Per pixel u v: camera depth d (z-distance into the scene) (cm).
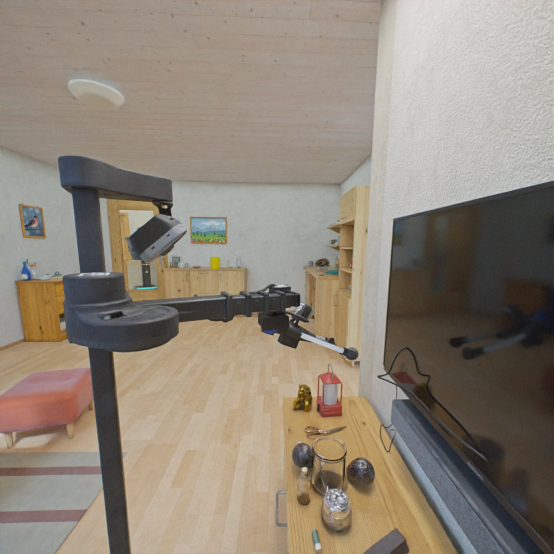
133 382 249.8
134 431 184.1
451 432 59.7
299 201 493.1
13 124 261.2
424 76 88.9
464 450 58.3
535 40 50.8
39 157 359.9
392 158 113.0
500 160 58.5
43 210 379.3
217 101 215.5
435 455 65.9
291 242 504.0
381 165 124.8
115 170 52.0
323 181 473.9
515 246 46.2
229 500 135.0
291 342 78.2
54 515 125.8
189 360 299.0
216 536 118.2
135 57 166.0
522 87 53.4
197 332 395.9
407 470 90.0
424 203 88.4
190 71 178.8
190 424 192.0
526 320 44.1
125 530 60.5
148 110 231.1
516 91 54.7
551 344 40.1
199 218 490.3
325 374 119.7
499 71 58.9
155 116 241.7
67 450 166.5
